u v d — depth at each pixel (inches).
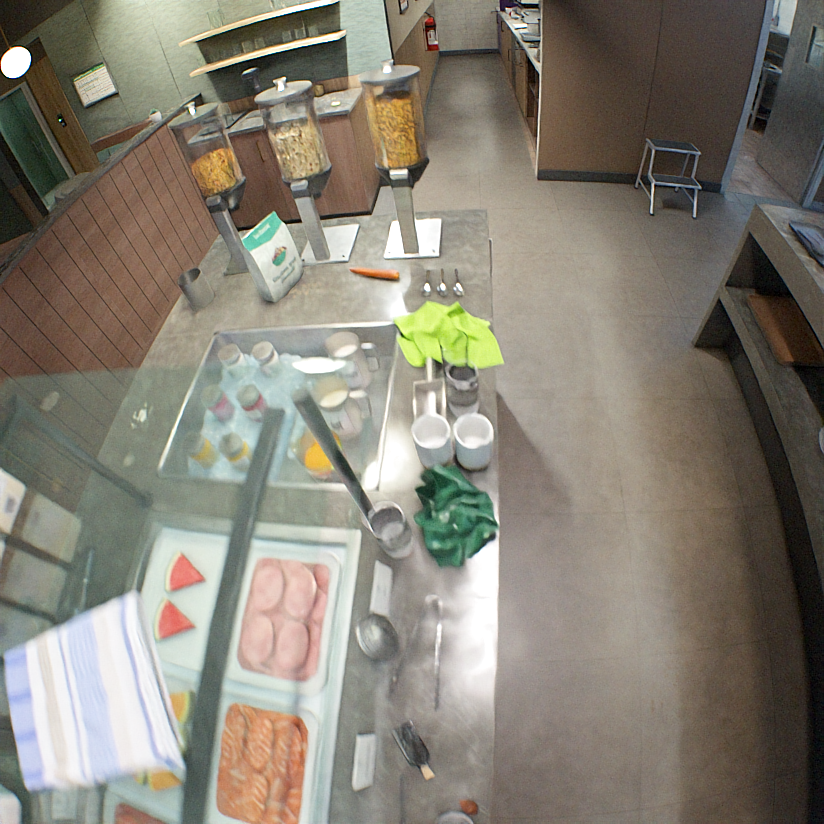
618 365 84.11
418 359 42.40
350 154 106.45
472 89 197.93
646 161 118.14
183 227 111.21
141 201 92.23
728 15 72.23
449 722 24.78
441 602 29.21
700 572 59.34
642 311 92.03
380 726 25.00
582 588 61.20
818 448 49.44
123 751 10.19
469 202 124.87
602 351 86.58
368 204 120.40
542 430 77.74
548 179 129.10
